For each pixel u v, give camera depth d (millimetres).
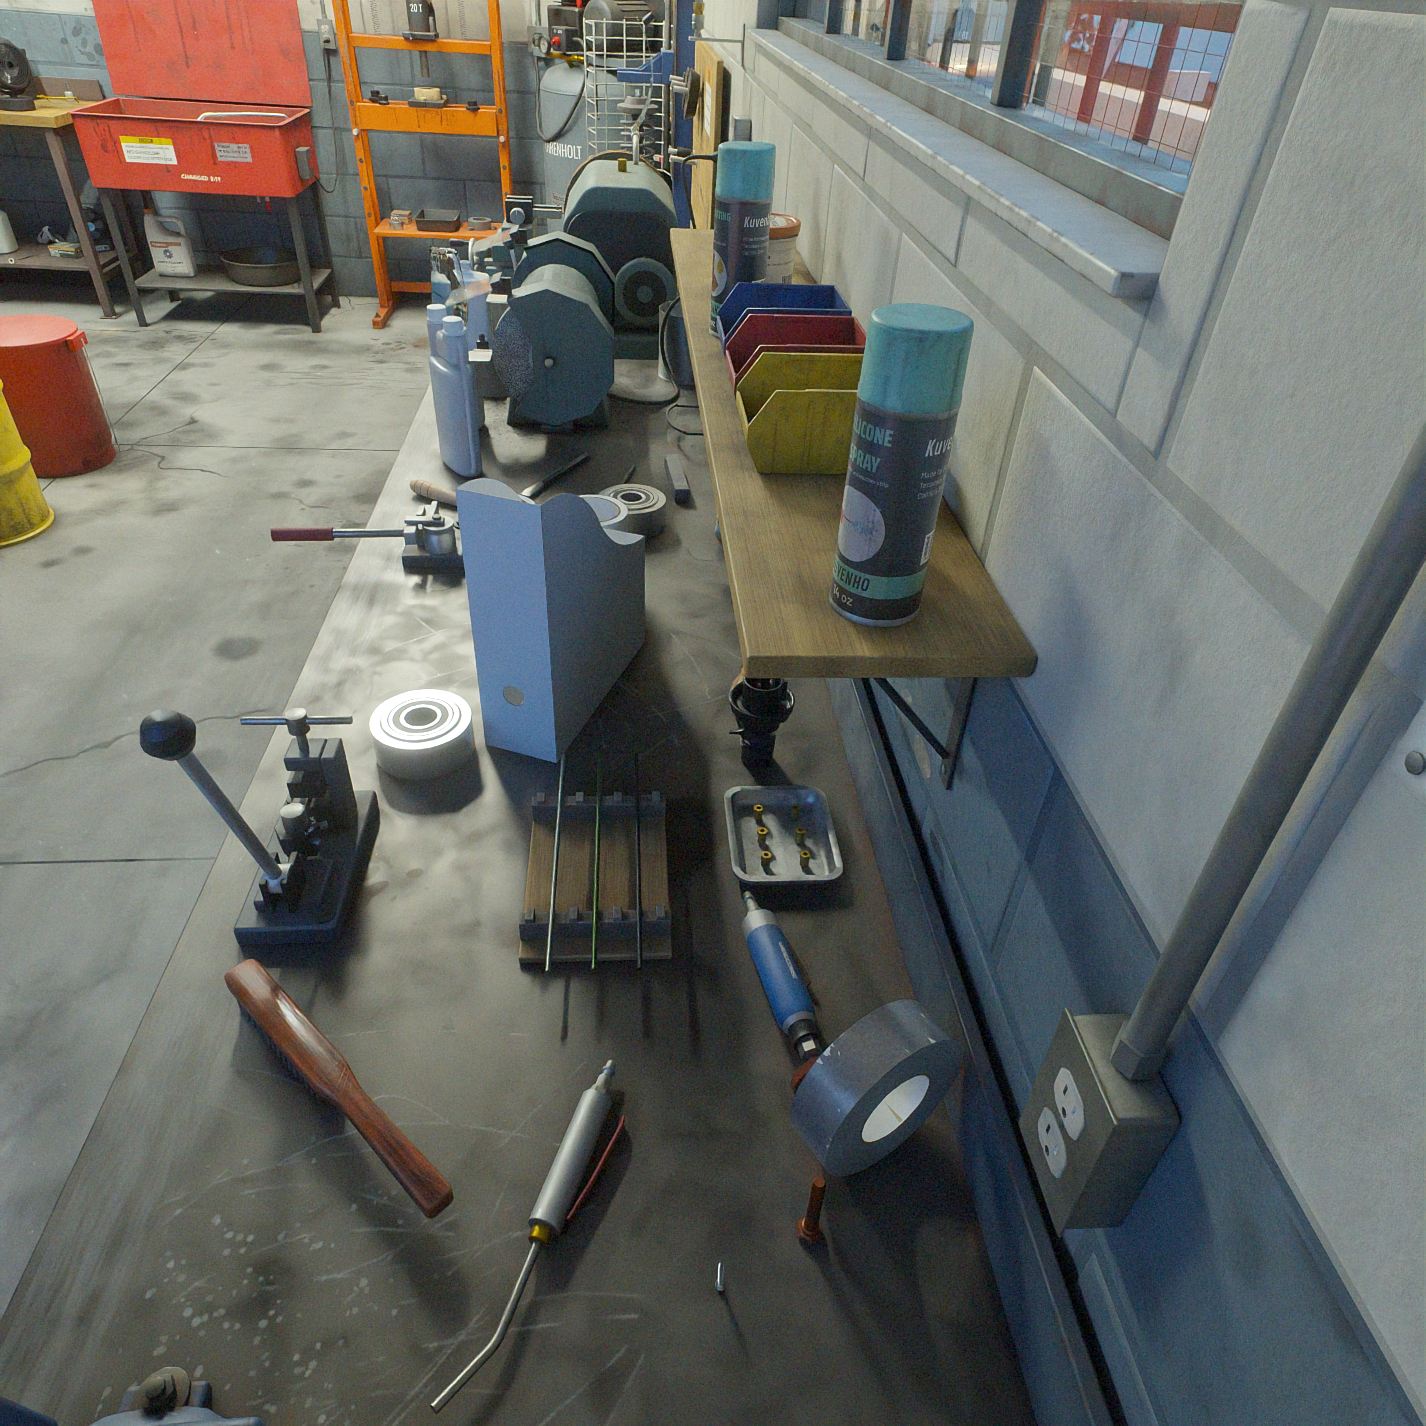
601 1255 712
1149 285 536
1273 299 439
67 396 3589
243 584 3163
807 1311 689
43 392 3532
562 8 4724
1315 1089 415
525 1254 711
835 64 1499
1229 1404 481
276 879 882
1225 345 473
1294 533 424
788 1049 852
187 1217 723
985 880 787
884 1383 657
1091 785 608
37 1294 681
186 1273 694
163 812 2332
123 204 5345
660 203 2315
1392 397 372
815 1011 884
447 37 5059
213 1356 655
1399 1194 373
